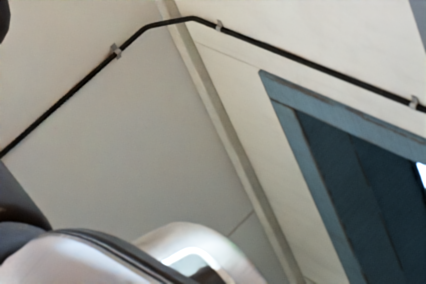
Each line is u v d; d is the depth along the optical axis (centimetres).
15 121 192.2
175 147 215.6
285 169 213.7
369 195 211.1
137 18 202.5
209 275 53.9
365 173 219.6
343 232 210.1
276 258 240.9
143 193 213.7
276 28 180.7
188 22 204.1
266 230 235.1
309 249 230.5
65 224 204.2
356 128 180.2
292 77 187.4
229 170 225.9
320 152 199.8
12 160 193.8
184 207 221.0
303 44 177.4
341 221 208.1
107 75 201.6
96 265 11.7
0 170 14.0
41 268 11.6
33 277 11.6
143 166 212.0
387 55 161.1
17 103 191.5
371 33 160.5
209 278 53.7
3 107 190.0
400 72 161.4
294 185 215.3
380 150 220.1
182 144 216.5
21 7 187.3
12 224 12.9
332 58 173.4
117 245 12.2
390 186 224.8
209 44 203.4
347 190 206.9
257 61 193.3
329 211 208.8
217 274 54.0
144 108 208.6
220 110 216.0
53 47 193.1
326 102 182.2
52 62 193.8
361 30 162.0
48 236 12.2
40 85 193.4
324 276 233.8
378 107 172.5
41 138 196.3
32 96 193.0
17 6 186.8
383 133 174.7
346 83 175.1
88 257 11.8
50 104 195.7
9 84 189.6
